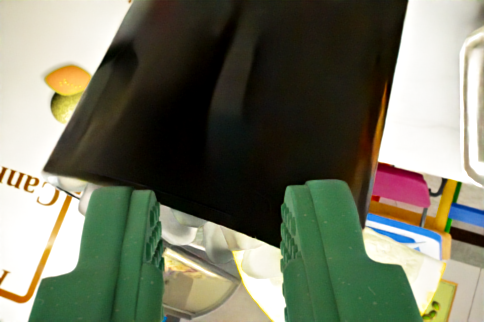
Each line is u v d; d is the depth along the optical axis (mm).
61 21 323
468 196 4016
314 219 107
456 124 460
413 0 328
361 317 88
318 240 103
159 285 97
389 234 1825
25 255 293
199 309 7589
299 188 116
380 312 89
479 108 383
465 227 4770
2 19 329
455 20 332
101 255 100
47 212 297
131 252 101
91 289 93
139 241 103
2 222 299
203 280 7681
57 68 316
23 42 323
